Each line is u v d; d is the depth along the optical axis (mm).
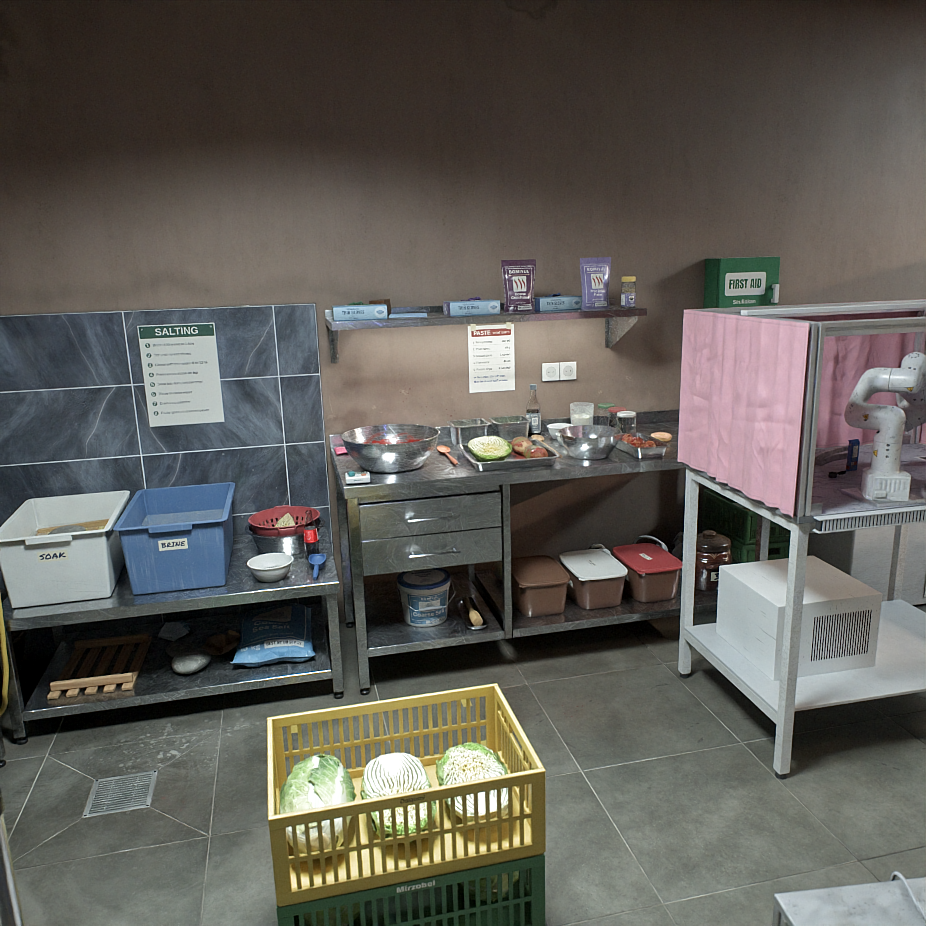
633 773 2705
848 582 2925
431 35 3383
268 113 3309
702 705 3099
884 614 3298
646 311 3516
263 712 3138
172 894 2239
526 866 1843
